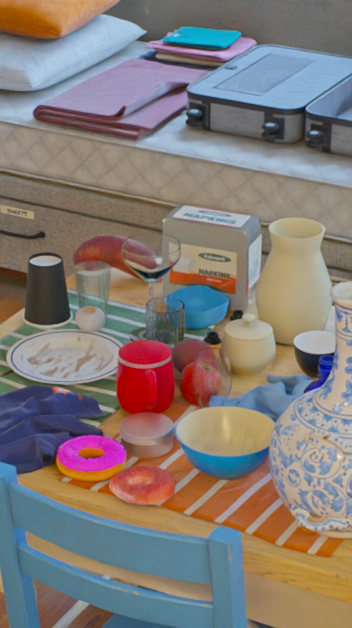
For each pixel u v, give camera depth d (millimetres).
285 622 2535
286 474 2437
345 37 5164
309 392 2496
